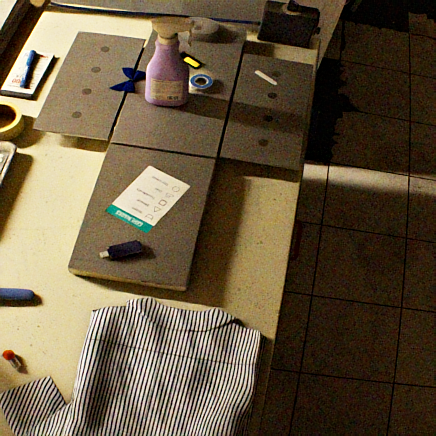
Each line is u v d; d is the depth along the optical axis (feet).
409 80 8.815
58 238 4.014
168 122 4.337
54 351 3.652
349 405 6.469
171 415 3.469
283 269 4.050
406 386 6.618
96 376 3.461
